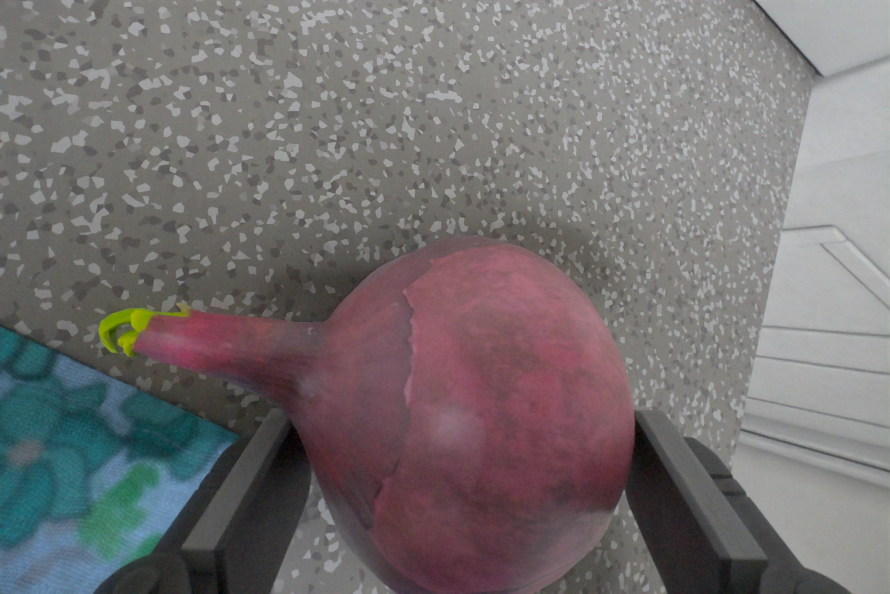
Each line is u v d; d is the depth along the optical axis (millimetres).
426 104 157
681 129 212
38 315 105
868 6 231
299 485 100
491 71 172
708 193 213
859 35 244
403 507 75
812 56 264
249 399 120
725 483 84
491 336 80
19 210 107
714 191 215
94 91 117
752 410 1002
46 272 107
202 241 122
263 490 82
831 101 274
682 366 188
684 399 186
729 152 225
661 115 208
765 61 252
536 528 74
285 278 129
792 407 866
